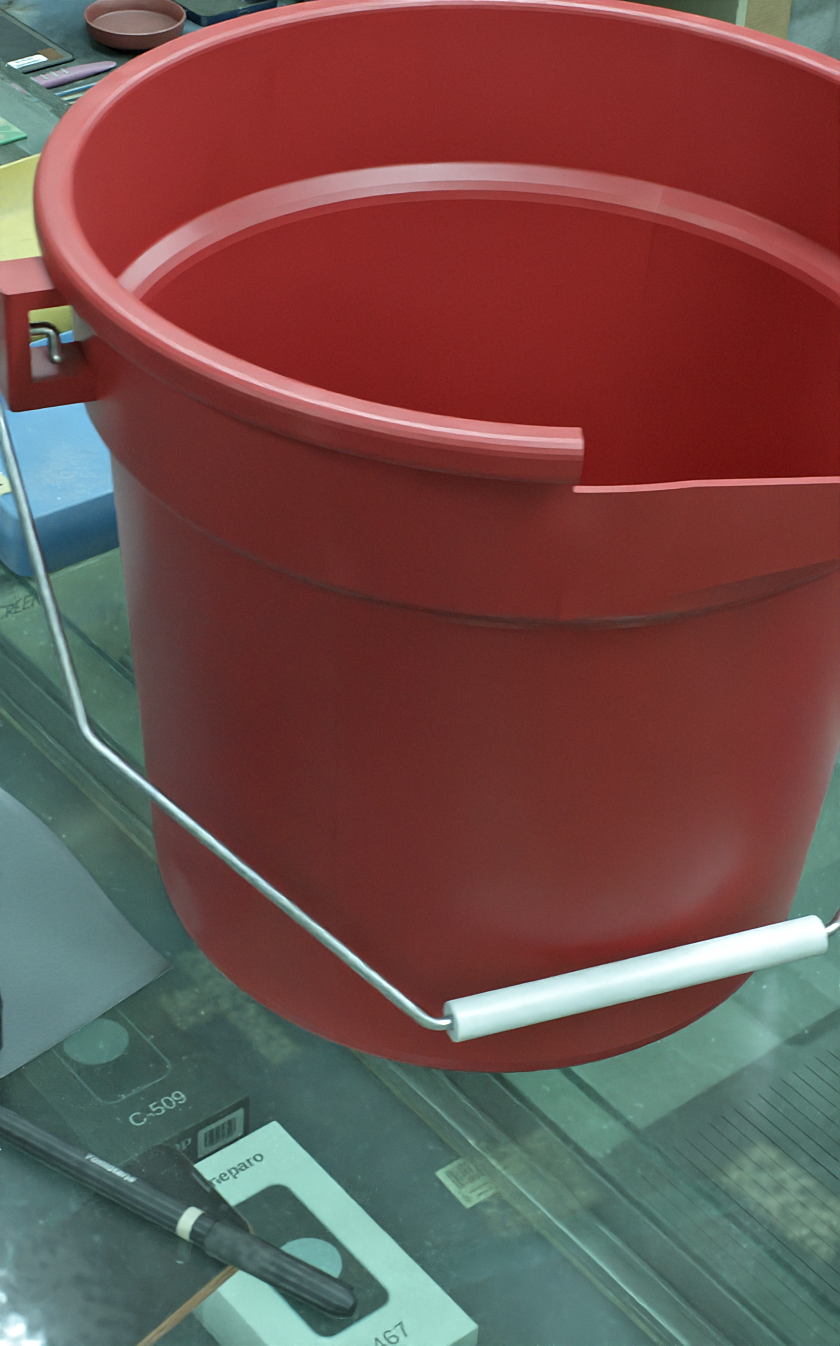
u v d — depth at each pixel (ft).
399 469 2.132
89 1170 2.543
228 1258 2.475
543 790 2.394
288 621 2.330
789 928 2.607
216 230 2.784
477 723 2.336
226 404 2.134
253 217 2.818
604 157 2.903
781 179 2.806
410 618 2.264
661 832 2.474
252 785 2.514
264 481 2.204
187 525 2.359
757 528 2.180
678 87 2.824
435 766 2.380
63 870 2.935
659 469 3.057
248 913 2.653
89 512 3.390
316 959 2.626
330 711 2.378
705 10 7.457
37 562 2.348
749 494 2.156
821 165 2.756
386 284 2.958
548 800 2.404
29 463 3.604
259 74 2.746
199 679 2.486
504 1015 2.498
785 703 2.448
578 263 2.958
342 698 2.359
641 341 2.984
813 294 2.796
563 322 3.003
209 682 2.472
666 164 2.882
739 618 2.308
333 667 2.338
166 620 2.492
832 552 2.207
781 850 2.657
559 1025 2.639
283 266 2.873
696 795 2.459
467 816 2.419
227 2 6.215
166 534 2.405
